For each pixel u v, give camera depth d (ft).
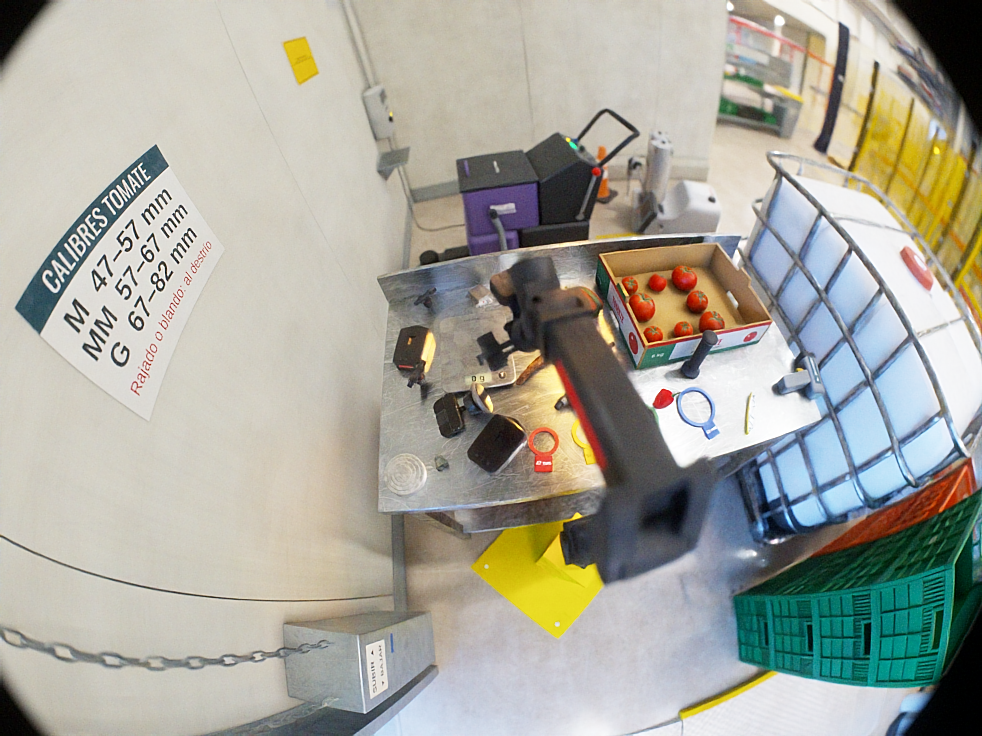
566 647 3.653
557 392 2.482
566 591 4.060
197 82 1.400
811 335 2.622
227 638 1.338
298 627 1.866
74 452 0.780
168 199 1.420
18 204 0.366
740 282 2.427
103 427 0.981
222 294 2.013
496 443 2.247
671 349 2.285
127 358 1.179
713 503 4.257
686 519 0.679
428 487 2.266
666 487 0.671
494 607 4.134
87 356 0.916
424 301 2.991
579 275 3.057
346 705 1.526
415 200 9.631
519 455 2.285
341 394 3.790
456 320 2.915
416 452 2.414
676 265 2.866
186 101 1.360
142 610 0.869
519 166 5.112
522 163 5.163
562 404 2.370
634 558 0.718
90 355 0.936
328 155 3.916
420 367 2.573
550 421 2.375
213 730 0.810
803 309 2.694
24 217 0.428
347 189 4.577
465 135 8.016
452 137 8.040
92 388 0.941
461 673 3.650
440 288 3.155
